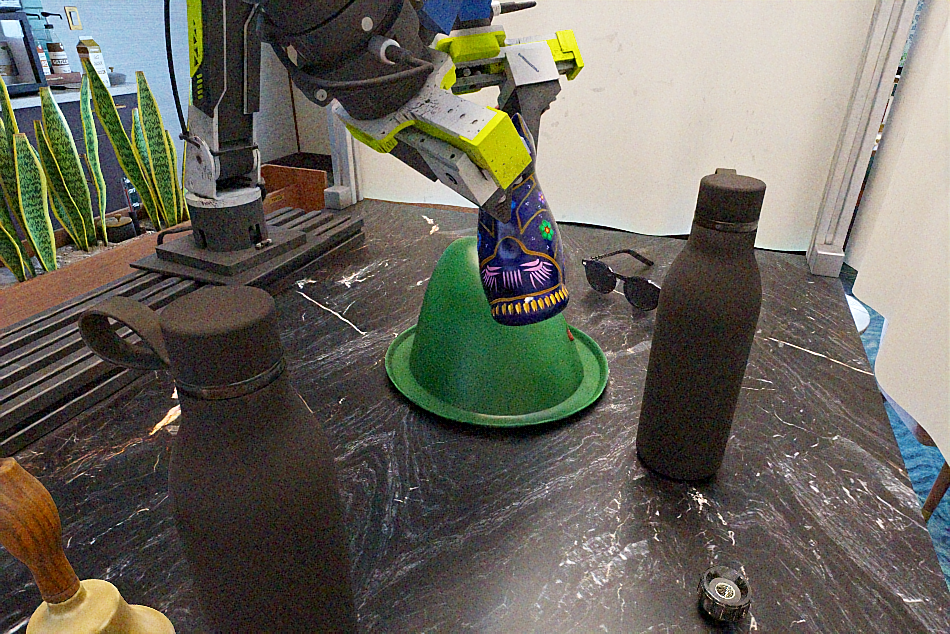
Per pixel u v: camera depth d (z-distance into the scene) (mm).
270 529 249
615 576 413
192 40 653
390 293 819
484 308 576
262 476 243
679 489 489
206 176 742
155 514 462
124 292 728
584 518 460
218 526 243
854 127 821
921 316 565
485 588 404
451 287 592
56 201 1609
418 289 831
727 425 474
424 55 316
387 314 763
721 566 392
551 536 444
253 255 776
